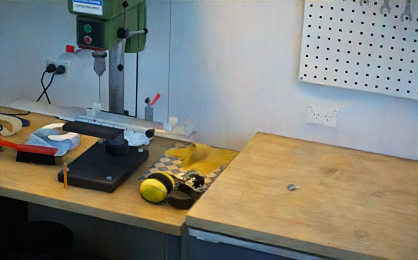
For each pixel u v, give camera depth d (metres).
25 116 3.830
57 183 3.265
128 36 3.146
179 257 3.122
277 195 3.025
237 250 2.892
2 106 3.923
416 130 3.298
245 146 3.386
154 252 3.921
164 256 3.909
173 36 3.517
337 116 3.381
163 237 3.876
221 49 3.463
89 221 3.989
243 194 3.023
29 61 3.801
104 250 4.016
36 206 4.067
